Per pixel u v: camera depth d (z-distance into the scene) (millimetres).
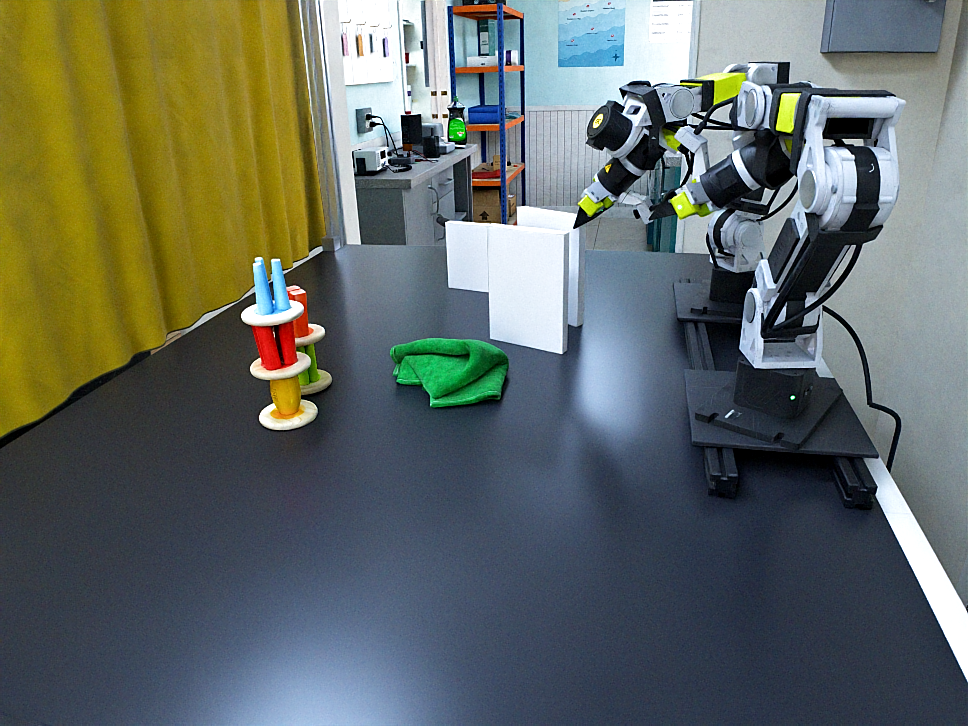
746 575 625
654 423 897
